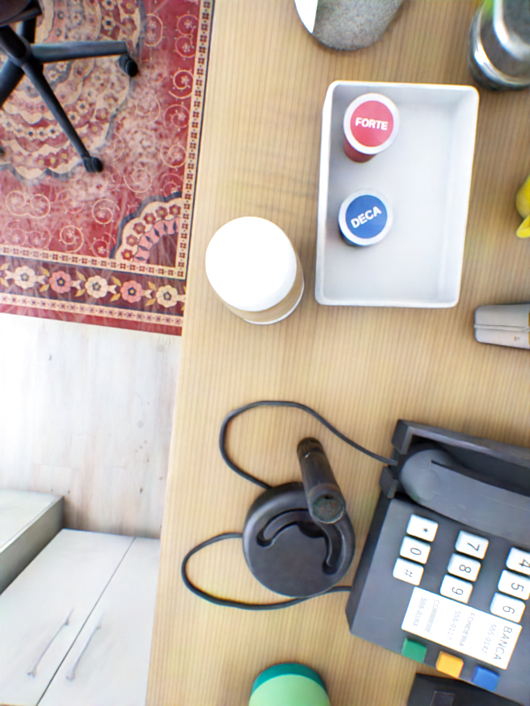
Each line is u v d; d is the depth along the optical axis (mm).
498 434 271
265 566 254
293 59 233
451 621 247
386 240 246
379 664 297
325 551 253
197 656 292
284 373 261
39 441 1193
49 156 1067
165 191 1087
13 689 694
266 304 152
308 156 241
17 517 1071
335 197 241
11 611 856
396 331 259
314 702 265
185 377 260
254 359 259
